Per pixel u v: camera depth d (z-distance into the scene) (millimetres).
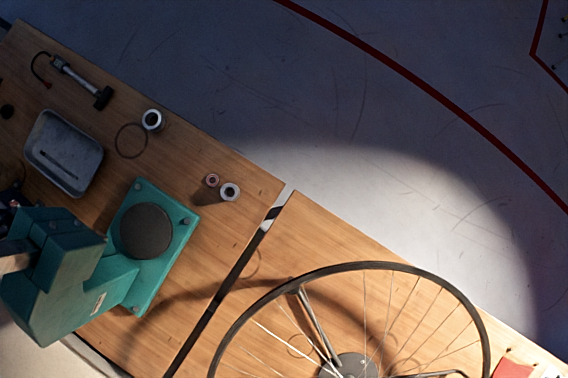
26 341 607
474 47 1730
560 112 1723
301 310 765
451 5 1739
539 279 1685
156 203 737
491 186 1702
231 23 1724
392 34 1728
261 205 773
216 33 1721
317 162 1700
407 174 1701
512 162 1708
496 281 1684
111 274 605
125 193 772
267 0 1730
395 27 1729
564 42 1744
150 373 757
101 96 756
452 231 1693
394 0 1736
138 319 762
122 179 773
